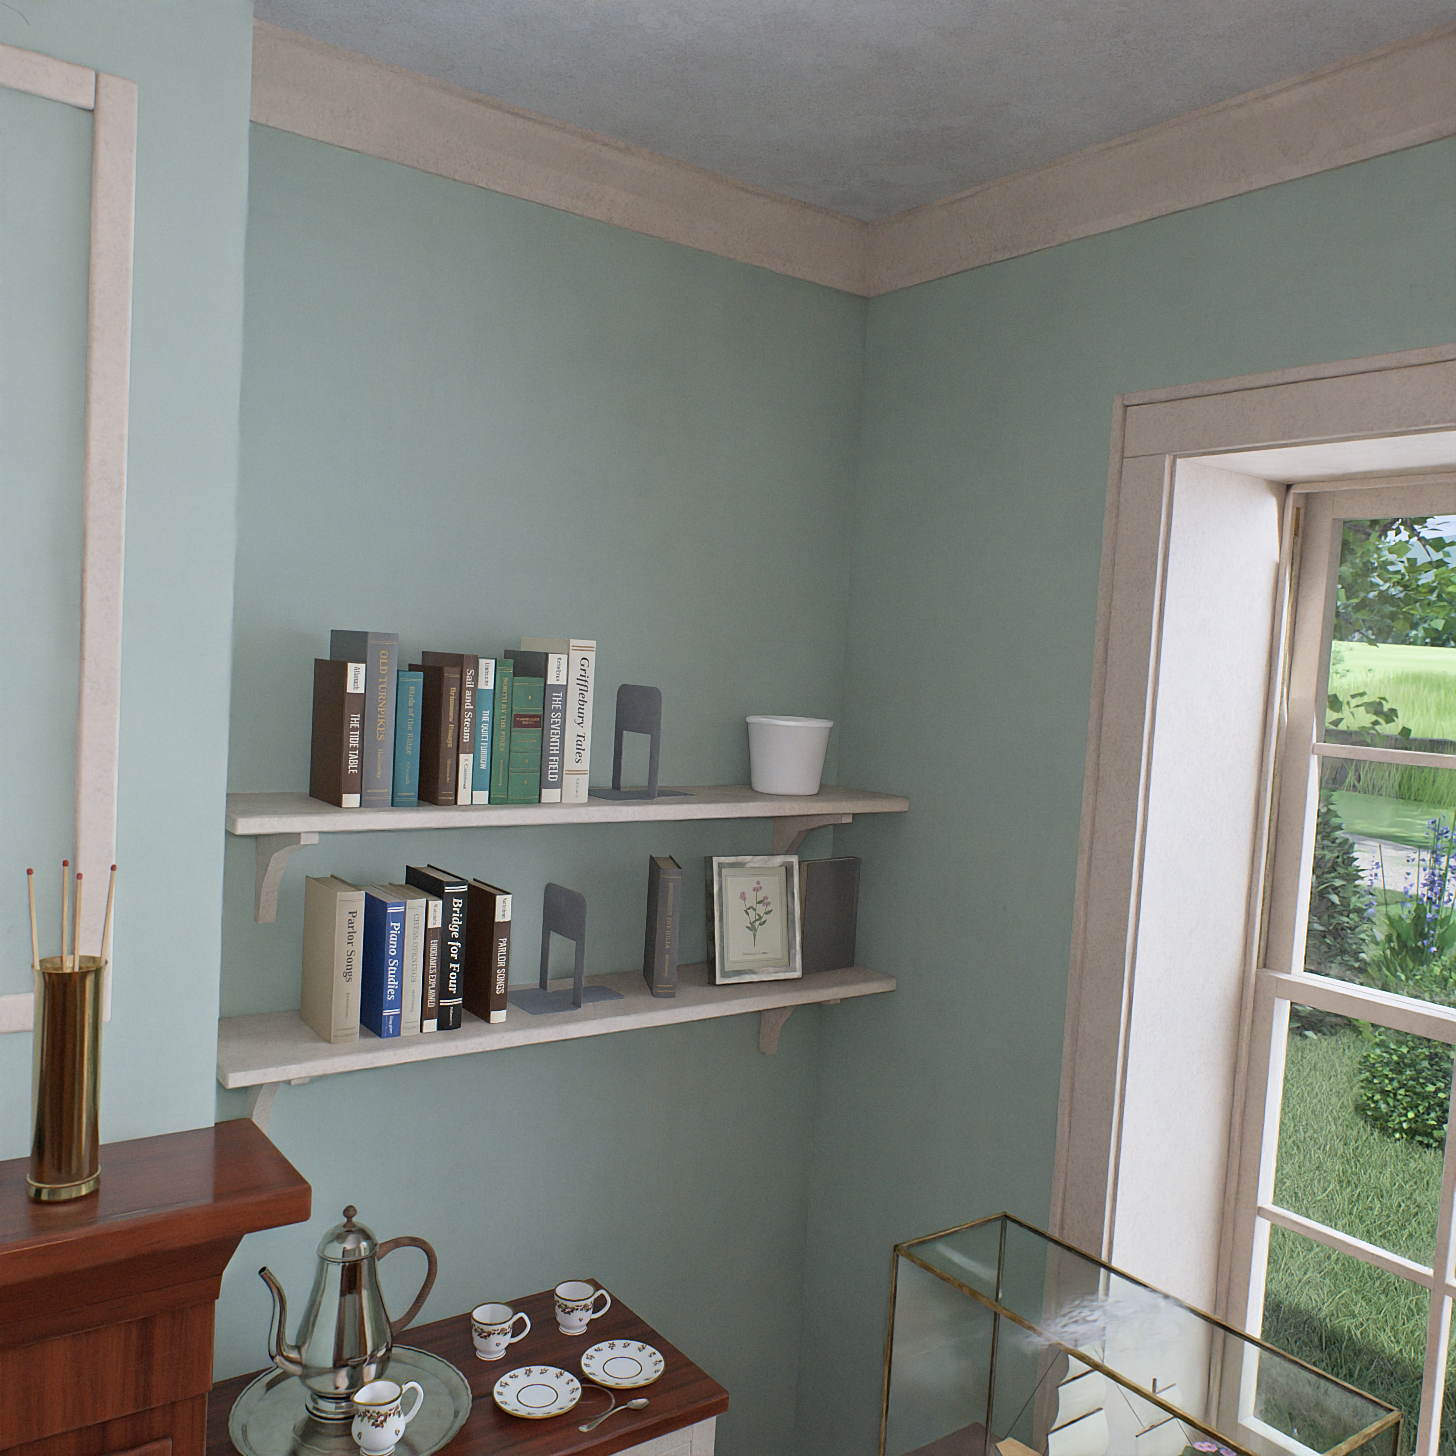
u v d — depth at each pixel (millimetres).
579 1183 2050
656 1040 2115
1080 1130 1839
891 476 2192
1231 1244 1970
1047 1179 1907
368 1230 1666
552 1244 2030
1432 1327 1739
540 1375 1767
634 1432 1682
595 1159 2064
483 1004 1751
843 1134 2273
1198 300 1719
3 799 1142
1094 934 1823
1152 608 1752
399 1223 1872
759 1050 2243
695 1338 2219
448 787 1670
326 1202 1804
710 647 2111
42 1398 1176
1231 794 1888
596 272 1927
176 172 1181
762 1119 2265
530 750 1735
